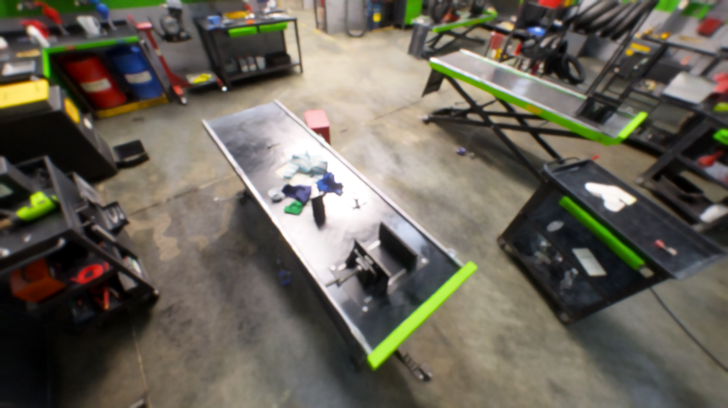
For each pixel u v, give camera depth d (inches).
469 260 90.85
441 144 137.19
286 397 62.65
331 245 54.52
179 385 63.10
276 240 92.03
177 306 75.30
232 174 113.30
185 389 62.65
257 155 72.94
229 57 169.75
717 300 85.88
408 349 71.04
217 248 88.63
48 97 86.67
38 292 54.76
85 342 68.09
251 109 89.21
